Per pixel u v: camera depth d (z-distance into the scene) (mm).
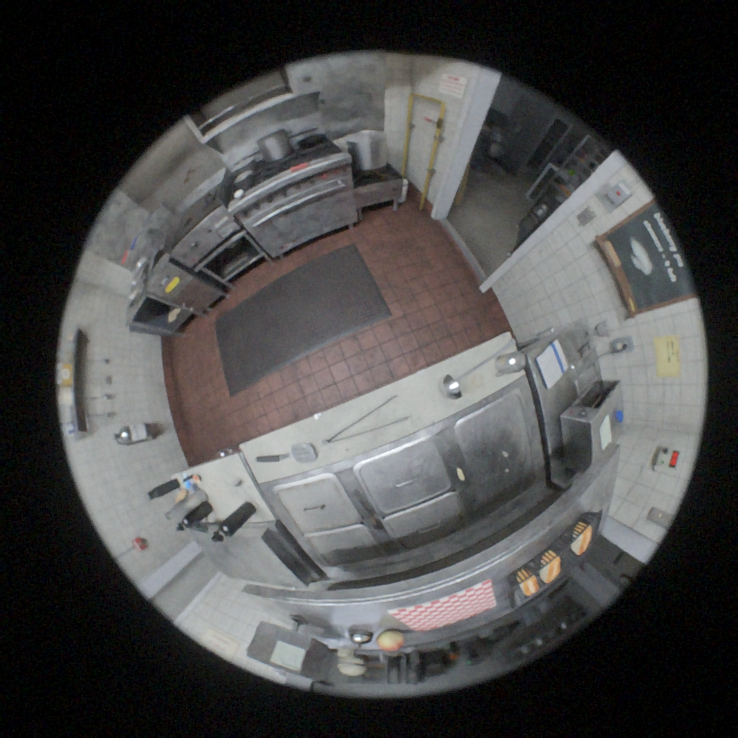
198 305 1270
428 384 608
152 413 1061
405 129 790
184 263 805
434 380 608
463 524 586
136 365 935
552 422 601
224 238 951
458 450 599
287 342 1520
